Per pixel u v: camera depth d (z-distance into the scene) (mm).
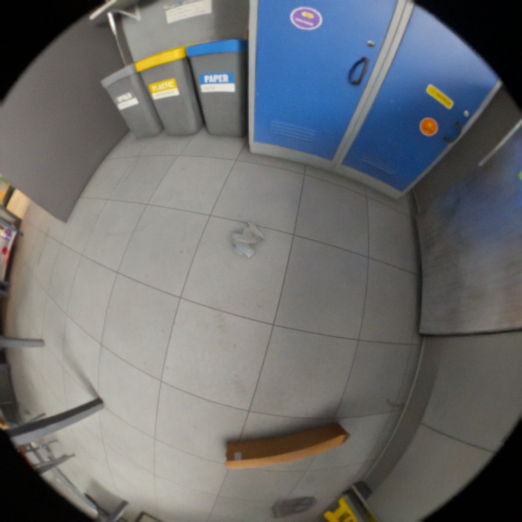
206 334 481
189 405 410
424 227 525
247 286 526
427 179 519
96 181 651
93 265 520
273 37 185
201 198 608
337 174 671
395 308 516
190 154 681
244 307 508
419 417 289
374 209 630
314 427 397
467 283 273
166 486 241
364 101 311
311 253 561
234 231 574
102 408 340
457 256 332
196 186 624
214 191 618
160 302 500
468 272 275
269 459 287
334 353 474
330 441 304
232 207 599
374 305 519
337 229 591
